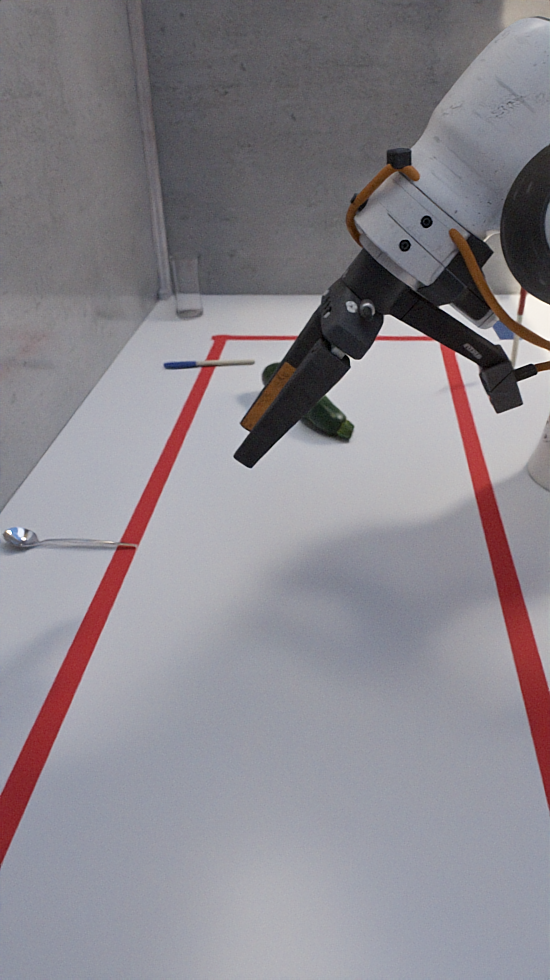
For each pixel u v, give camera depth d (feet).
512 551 2.402
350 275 1.848
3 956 1.391
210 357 3.918
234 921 1.432
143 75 4.156
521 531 2.495
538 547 2.416
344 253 4.627
